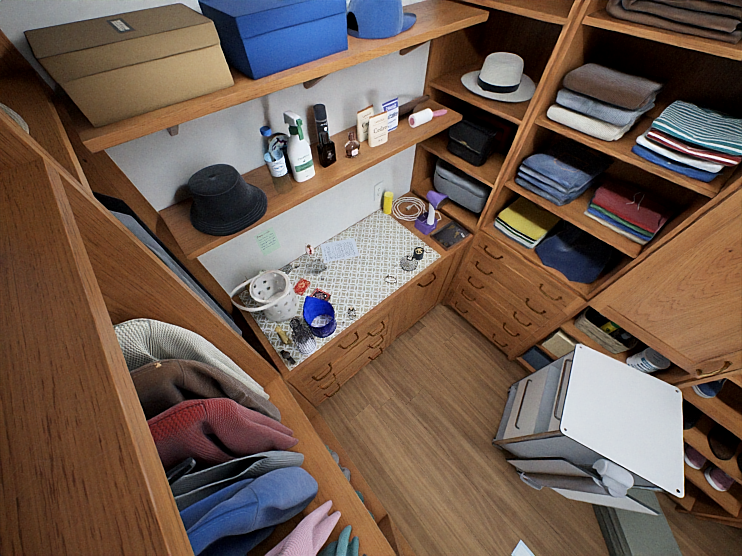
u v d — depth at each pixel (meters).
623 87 0.906
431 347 2.231
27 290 0.210
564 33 0.894
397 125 1.263
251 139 1.012
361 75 1.134
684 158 0.882
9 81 0.566
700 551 1.556
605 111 0.957
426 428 1.909
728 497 1.423
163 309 0.540
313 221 1.500
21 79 0.571
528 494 1.704
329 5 0.702
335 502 0.868
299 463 0.819
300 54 0.730
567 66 1.003
